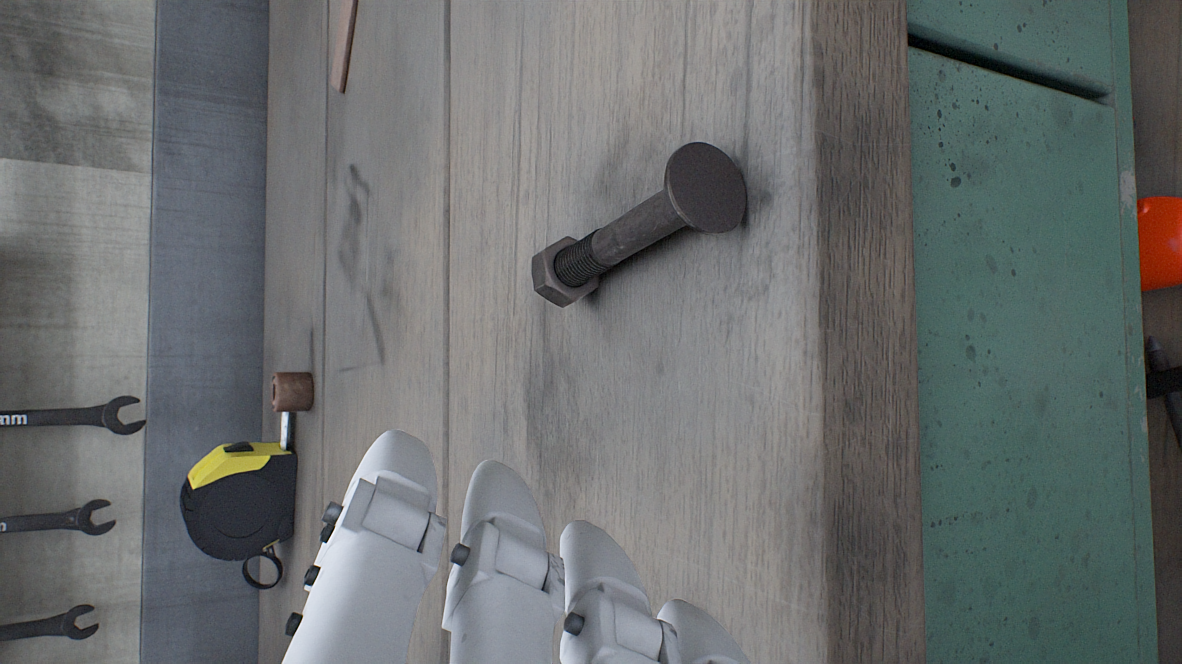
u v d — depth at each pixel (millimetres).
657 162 240
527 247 309
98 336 703
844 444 192
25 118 685
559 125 291
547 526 291
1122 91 312
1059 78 290
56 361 686
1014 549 258
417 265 410
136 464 712
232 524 603
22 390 673
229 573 745
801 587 189
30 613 668
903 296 205
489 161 340
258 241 773
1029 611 260
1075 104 291
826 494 188
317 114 596
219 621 738
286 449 638
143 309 721
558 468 285
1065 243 283
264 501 613
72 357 692
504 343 324
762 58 204
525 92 314
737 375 209
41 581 673
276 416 692
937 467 241
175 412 730
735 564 208
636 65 251
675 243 232
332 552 107
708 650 135
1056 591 269
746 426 205
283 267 684
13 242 676
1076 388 281
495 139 336
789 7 197
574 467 276
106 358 705
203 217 750
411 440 149
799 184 193
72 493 687
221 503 598
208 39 761
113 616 697
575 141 281
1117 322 297
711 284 218
